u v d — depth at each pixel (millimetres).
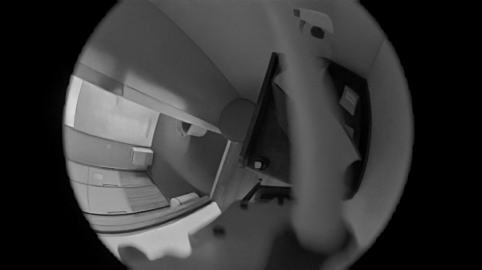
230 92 936
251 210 59
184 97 553
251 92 945
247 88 893
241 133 656
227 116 717
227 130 696
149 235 305
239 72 687
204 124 750
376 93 132
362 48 111
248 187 1031
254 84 785
